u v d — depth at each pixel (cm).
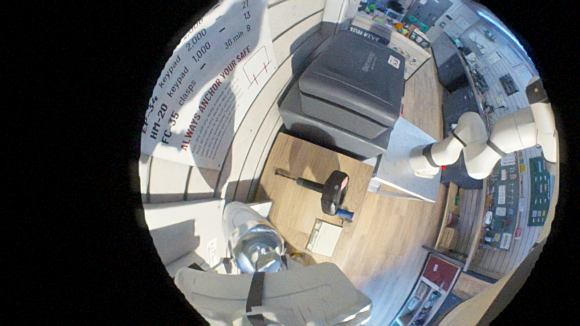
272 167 47.3
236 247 10.3
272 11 11.2
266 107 33.5
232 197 28.8
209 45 5.6
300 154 51.1
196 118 10.5
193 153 11.9
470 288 66.3
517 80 61.4
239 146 27.1
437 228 175.3
